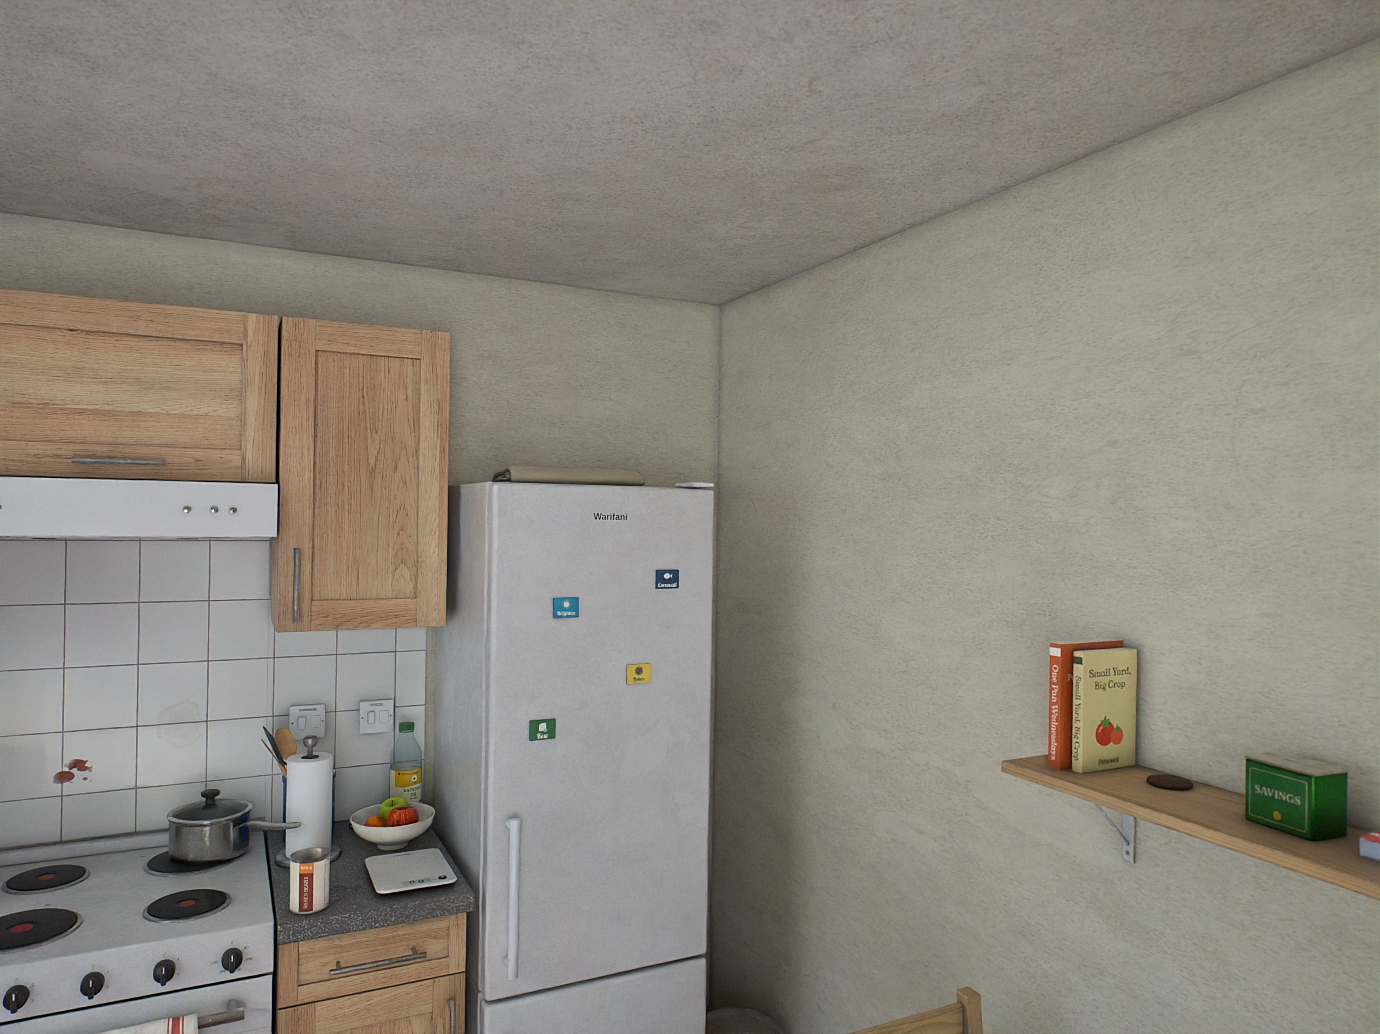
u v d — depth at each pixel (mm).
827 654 2437
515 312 2696
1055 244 1785
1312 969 1345
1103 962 1663
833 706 2410
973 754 1958
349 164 1819
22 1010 1686
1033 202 1836
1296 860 1171
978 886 1939
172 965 1776
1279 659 1395
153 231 2284
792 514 2597
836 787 2393
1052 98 1486
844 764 2364
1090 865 1691
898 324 2200
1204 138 1514
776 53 1356
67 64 1425
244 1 1239
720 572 2969
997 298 1918
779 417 2666
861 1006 2286
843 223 2136
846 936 2345
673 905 2244
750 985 2763
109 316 1980
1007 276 1894
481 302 2652
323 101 1540
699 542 2269
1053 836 1767
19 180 1939
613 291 2826
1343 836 1249
